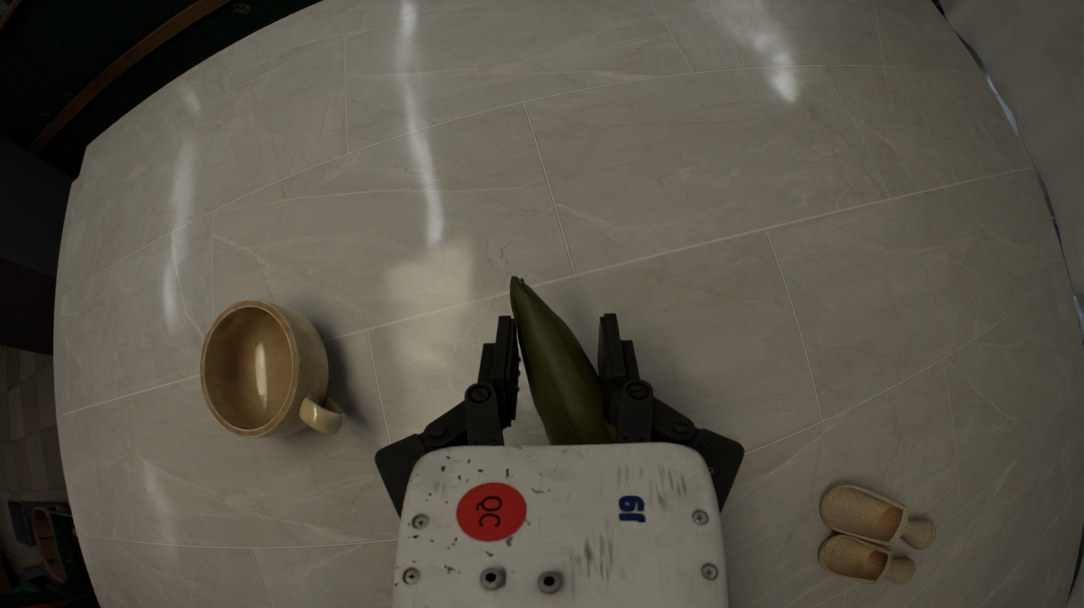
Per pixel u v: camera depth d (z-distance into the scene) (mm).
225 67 379
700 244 304
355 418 292
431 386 294
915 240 295
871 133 319
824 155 315
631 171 319
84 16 460
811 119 323
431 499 126
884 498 234
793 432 273
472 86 343
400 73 352
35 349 760
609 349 183
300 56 369
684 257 303
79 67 570
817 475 264
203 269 325
